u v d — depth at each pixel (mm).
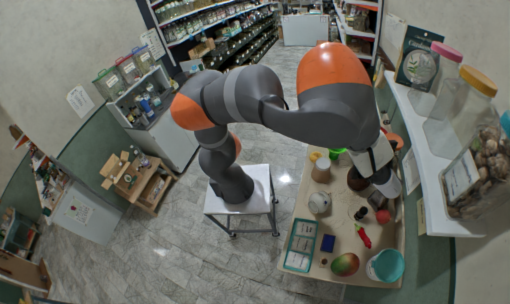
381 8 912
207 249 1564
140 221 1863
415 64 426
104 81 1371
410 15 523
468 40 209
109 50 1303
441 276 262
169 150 1884
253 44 3817
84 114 1242
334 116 214
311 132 249
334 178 885
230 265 1438
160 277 1408
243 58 3368
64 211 1172
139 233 1758
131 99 1752
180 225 1768
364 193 795
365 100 216
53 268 1406
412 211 554
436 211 242
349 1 990
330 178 890
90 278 1370
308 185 890
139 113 1468
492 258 117
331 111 213
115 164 1700
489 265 117
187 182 2127
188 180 2144
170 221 1815
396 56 806
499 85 139
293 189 1826
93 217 1535
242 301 1212
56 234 1850
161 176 2108
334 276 594
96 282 1342
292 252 693
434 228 224
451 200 213
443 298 211
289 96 2895
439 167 295
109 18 1139
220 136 649
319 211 739
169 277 1405
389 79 555
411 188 602
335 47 216
